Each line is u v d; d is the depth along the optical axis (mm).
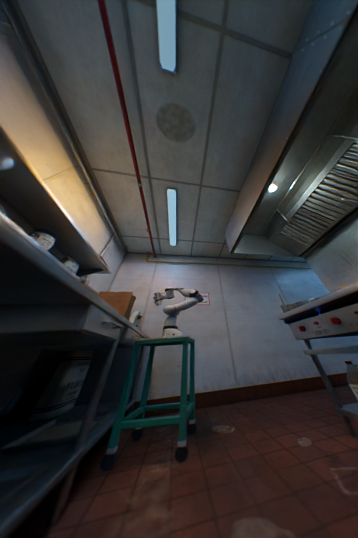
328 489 592
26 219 1108
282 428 1076
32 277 429
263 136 1324
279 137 1081
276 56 1154
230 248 2037
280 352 2214
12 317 553
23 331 530
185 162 1733
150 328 2127
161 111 1362
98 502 621
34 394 1271
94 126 1415
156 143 1561
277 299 2916
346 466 695
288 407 1451
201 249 3169
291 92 982
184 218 2430
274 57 1157
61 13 953
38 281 450
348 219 1663
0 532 357
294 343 2349
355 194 1515
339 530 458
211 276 3033
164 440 1052
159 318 2249
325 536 447
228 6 973
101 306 698
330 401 1512
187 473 735
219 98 1320
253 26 1040
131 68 1151
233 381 1862
